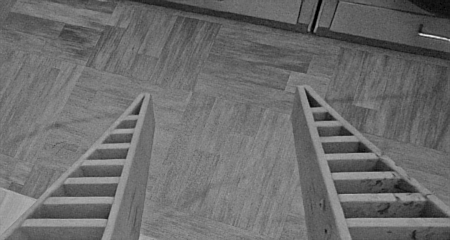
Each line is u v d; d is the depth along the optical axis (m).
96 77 1.568
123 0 1.679
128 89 1.529
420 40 1.334
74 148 1.477
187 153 1.407
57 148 1.487
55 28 1.680
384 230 0.085
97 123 1.499
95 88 1.552
